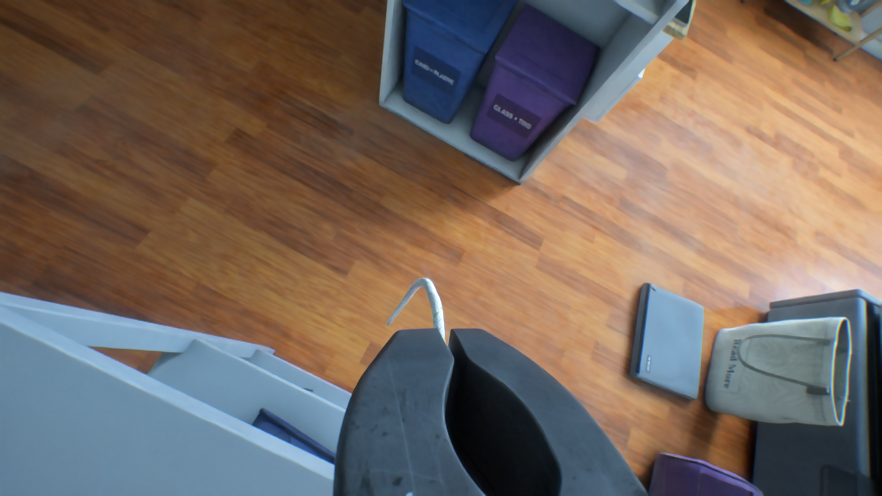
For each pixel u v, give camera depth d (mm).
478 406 115
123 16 1210
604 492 76
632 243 1423
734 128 1788
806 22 2272
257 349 830
